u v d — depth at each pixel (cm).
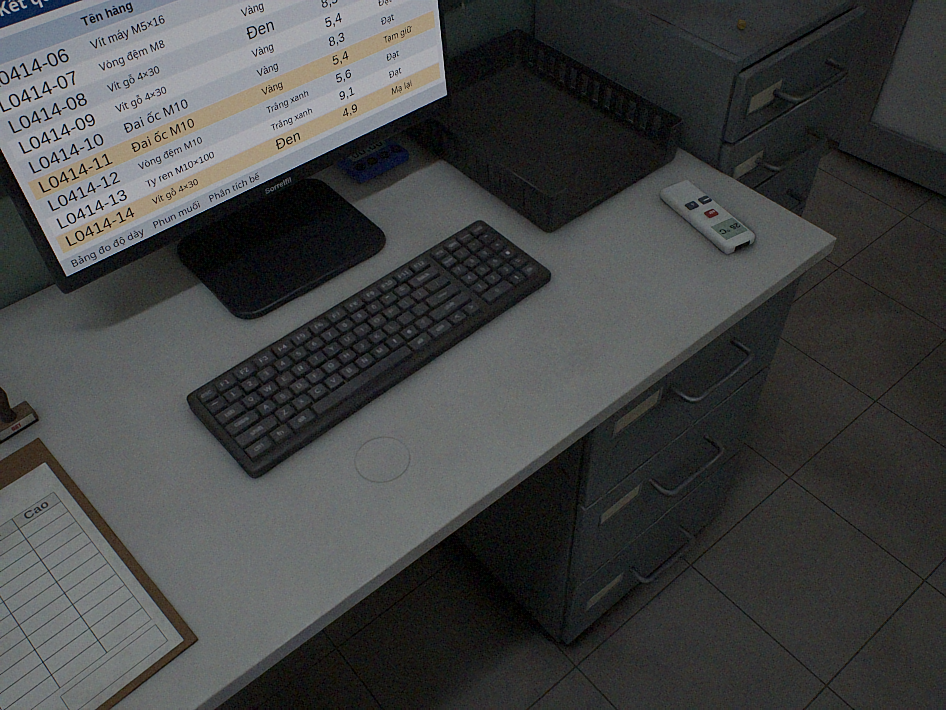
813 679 151.5
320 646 157.9
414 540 86.6
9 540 87.4
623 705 149.5
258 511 89.3
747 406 137.5
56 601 82.9
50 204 88.6
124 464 93.6
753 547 168.5
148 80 88.5
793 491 176.5
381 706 150.5
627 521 131.3
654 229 116.2
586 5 130.5
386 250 115.0
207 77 92.4
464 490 90.2
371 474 91.9
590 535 124.1
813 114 134.1
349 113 106.6
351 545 86.4
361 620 161.0
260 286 109.4
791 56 119.4
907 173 238.2
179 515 89.2
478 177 122.3
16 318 108.6
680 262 111.9
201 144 96.0
